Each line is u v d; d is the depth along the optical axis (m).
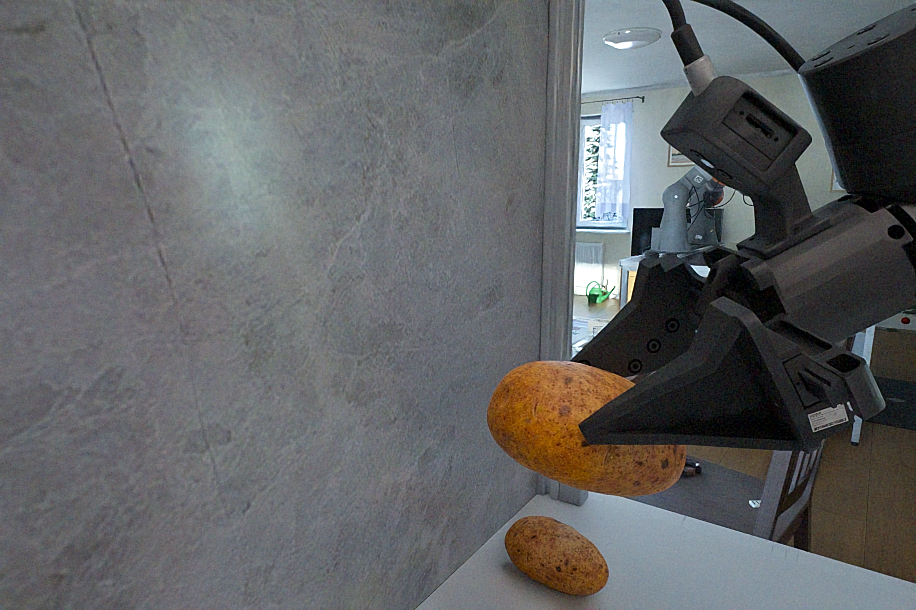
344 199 0.403
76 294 0.269
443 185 0.499
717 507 1.509
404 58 0.440
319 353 0.399
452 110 0.498
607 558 0.605
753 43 4.727
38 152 0.250
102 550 0.291
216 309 0.330
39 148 0.251
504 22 0.553
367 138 0.416
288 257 0.368
